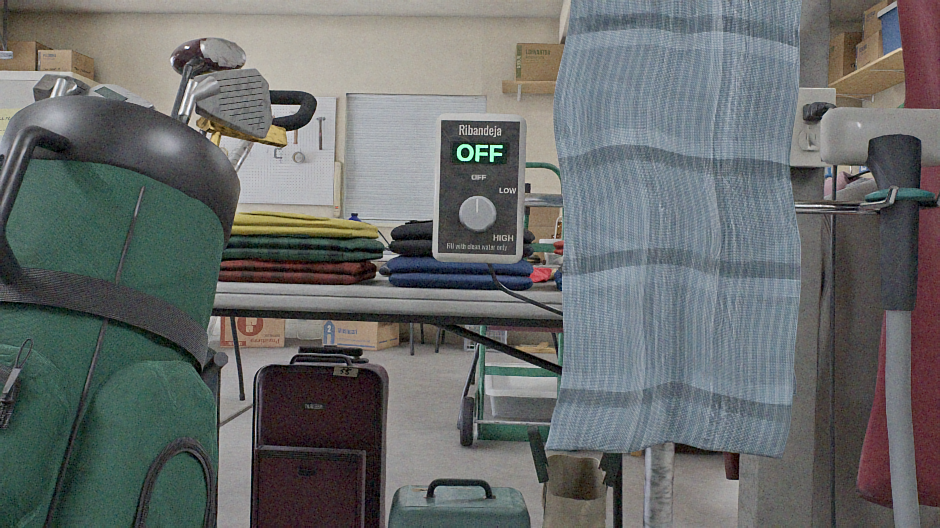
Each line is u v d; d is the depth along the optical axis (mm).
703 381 740
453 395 4221
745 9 741
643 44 739
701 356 741
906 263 752
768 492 1183
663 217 744
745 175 746
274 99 1348
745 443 750
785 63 736
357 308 1259
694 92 734
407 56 6512
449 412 3783
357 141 6586
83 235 687
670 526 845
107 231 699
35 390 598
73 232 686
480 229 744
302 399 1916
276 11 6466
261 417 1934
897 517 747
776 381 741
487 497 1830
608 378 739
